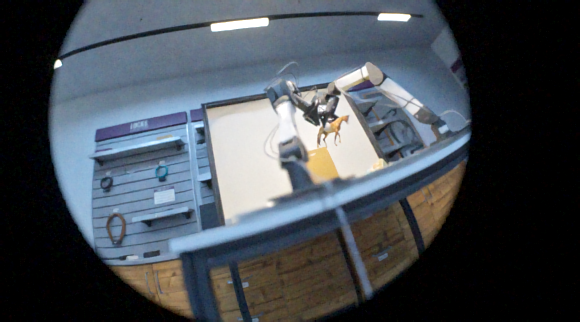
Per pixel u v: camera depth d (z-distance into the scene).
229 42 2.244
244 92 2.425
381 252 1.191
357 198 0.398
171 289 1.057
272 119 1.546
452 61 2.979
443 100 2.651
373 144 1.492
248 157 1.365
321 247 1.236
